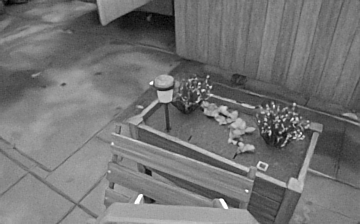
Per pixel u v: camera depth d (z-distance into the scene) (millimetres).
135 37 3315
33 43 3353
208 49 2493
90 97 2368
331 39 1804
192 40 2551
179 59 2819
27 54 3116
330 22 1752
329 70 1925
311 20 1822
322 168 1649
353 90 1888
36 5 4651
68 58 2970
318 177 1600
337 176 1594
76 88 2491
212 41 2420
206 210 181
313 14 1793
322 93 2049
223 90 2349
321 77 1989
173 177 1245
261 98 2232
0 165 1798
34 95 2439
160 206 184
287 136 985
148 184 780
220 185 687
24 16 4225
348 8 1645
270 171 990
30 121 2151
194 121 1225
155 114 1279
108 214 169
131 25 3619
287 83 2189
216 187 692
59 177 1702
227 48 2362
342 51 1800
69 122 2117
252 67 2310
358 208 1424
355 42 1720
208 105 1286
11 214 1504
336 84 1945
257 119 1215
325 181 1574
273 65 2183
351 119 1978
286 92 2280
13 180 1695
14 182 1686
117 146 805
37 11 4373
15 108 2300
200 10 2326
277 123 998
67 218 1477
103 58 2927
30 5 4684
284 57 2089
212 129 1178
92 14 4057
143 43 3171
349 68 1829
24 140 1982
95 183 1655
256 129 1165
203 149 1044
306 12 1814
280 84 2233
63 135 2004
